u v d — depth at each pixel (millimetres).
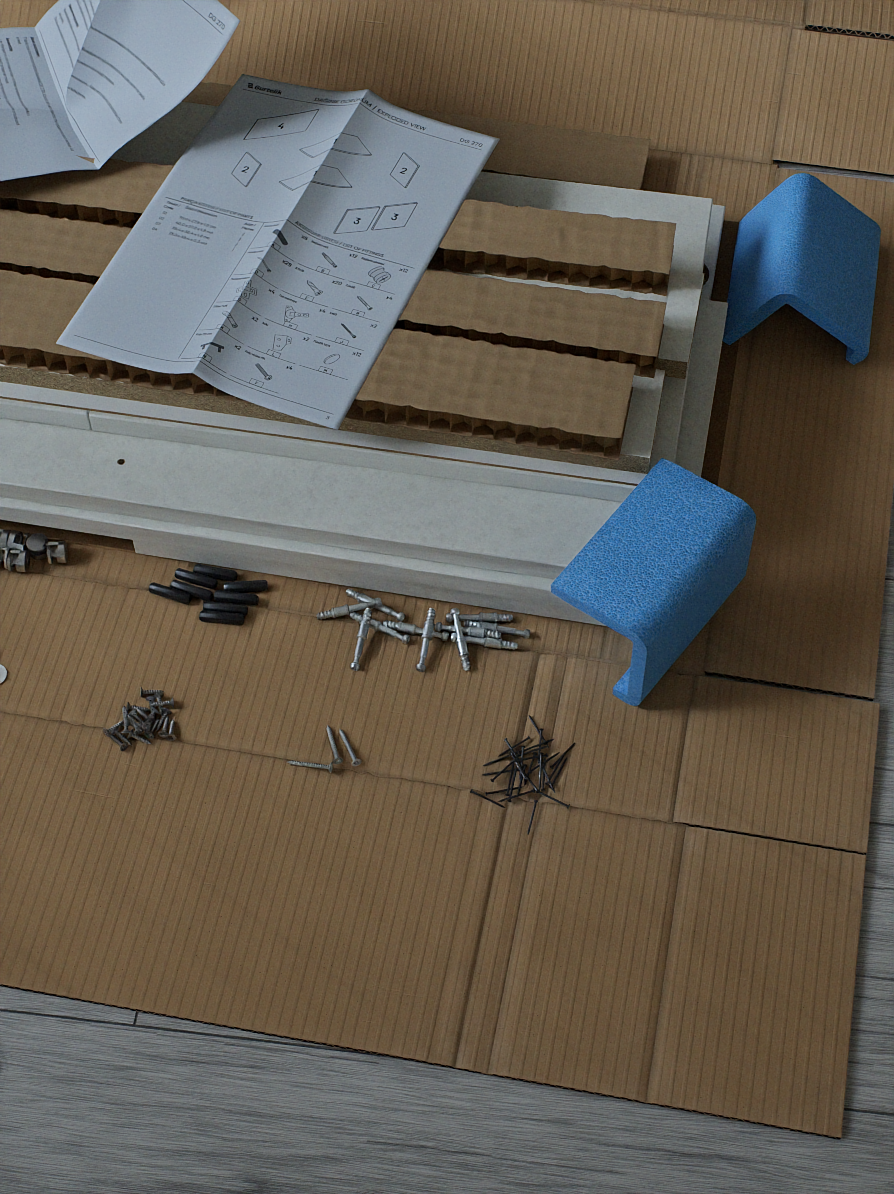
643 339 1387
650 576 1307
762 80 1654
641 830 1308
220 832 1312
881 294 1567
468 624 1393
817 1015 1237
